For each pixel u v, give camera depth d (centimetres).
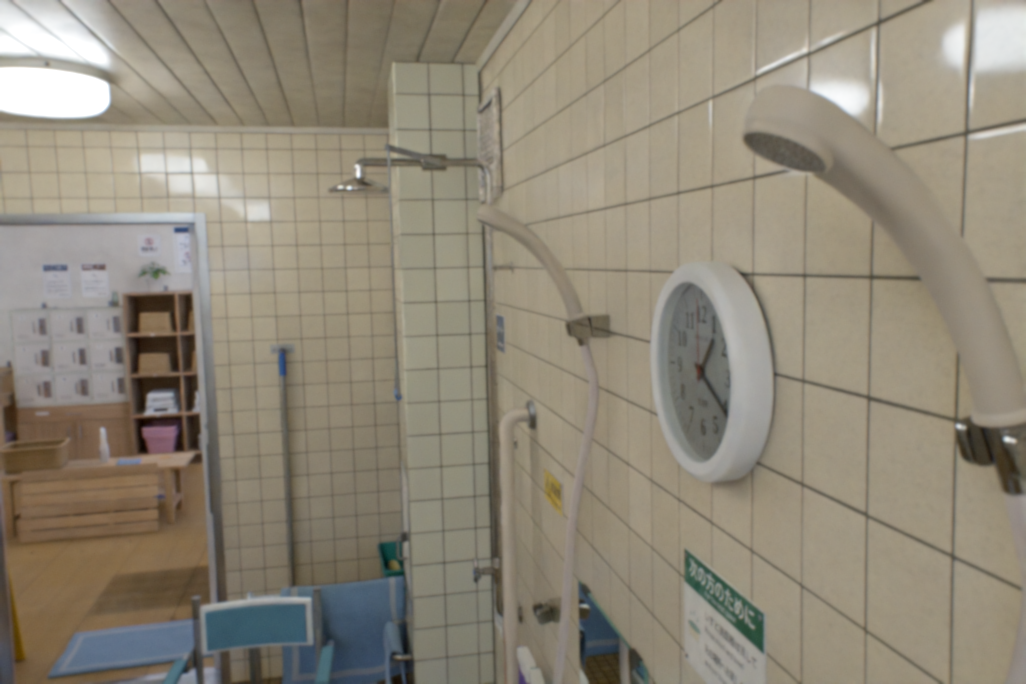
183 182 347.2
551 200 170.1
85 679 378.9
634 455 127.4
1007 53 54.6
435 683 260.8
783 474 84.3
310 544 371.8
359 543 376.2
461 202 248.2
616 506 137.1
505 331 224.1
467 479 256.6
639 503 126.1
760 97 44.1
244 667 371.2
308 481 369.1
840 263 73.1
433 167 203.6
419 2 186.8
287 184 355.4
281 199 355.5
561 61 158.4
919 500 64.5
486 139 232.8
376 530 377.1
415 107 243.0
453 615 259.9
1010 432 47.5
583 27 143.9
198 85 268.3
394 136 248.8
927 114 61.9
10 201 335.4
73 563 526.7
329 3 186.3
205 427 370.6
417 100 242.9
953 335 48.6
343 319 365.4
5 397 745.0
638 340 123.7
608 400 138.7
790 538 83.4
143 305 797.6
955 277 46.3
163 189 346.0
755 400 84.1
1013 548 55.8
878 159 43.7
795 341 80.8
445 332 251.0
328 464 370.1
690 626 108.3
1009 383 47.7
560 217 164.1
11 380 763.6
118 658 395.8
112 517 580.1
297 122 341.2
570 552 144.7
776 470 85.5
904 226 45.8
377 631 288.0
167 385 808.7
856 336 71.3
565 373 165.2
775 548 86.4
